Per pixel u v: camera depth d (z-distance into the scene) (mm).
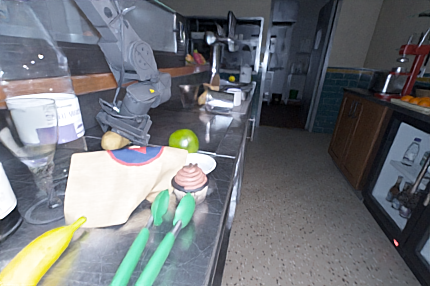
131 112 433
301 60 5252
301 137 3209
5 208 249
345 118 2119
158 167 339
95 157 314
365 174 1686
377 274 1156
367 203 1634
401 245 1198
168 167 356
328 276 1131
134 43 368
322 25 3246
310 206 1675
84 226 281
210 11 3114
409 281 1127
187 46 3386
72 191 278
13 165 420
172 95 1248
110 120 447
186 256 248
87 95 624
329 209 1652
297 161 2425
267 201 1708
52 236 233
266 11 2965
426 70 1826
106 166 314
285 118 4238
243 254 1233
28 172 399
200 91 1450
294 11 4189
